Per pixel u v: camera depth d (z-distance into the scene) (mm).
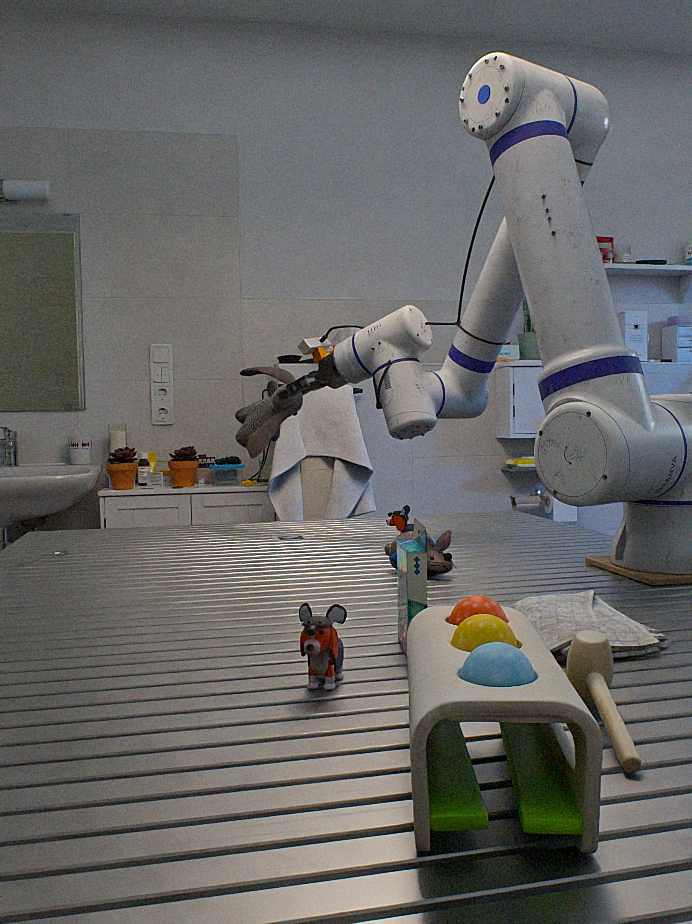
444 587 1236
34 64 2787
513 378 2819
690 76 3234
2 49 2765
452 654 551
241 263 2953
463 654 550
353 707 725
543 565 1404
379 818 520
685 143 3246
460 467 2944
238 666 858
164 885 447
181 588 1262
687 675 794
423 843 467
